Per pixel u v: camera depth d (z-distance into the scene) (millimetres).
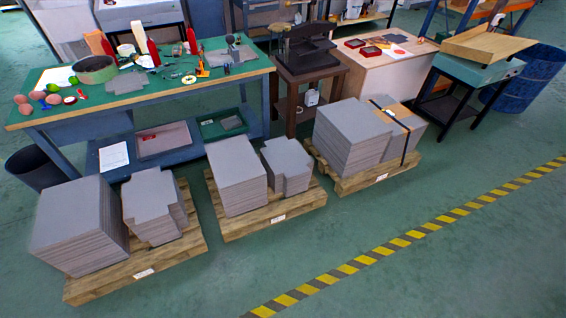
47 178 1763
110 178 1891
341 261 1631
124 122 1663
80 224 1270
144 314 1437
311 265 1616
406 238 1733
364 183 2040
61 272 1601
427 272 1579
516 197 1956
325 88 2818
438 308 1442
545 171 2131
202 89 1673
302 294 1498
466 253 1659
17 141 2462
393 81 2415
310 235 1757
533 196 1961
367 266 1608
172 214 1524
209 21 3403
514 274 1565
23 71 3444
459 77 2021
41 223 1276
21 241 1748
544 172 2124
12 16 5027
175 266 1620
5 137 2504
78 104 1457
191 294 1506
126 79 1606
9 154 2339
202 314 1434
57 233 1237
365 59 2244
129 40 3461
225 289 1523
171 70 1727
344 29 4375
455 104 2490
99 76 1582
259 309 1447
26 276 1587
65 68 1755
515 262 1616
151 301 1482
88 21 2763
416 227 1790
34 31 4458
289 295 1495
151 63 1767
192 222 1692
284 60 2032
